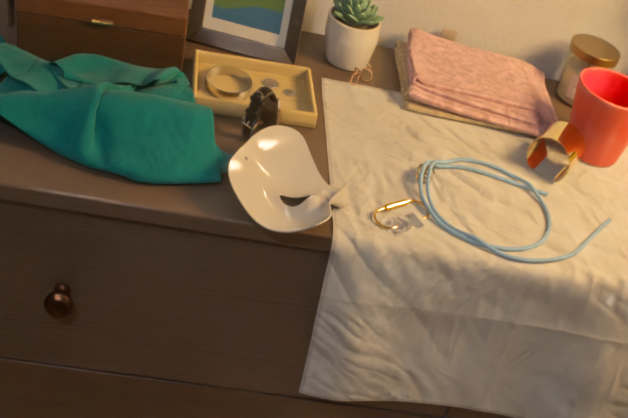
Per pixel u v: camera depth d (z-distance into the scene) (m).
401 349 1.086
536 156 1.225
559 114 1.356
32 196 0.961
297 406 1.164
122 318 1.074
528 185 1.161
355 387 1.102
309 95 1.206
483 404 1.145
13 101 1.003
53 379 1.125
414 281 1.033
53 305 1.018
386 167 1.136
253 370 1.127
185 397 1.149
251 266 1.037
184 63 1.231
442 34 1.399
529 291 1.048
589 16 1.404
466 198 1.120
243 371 1.127
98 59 1.140
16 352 1.098
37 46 1.140
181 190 1.009
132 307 1.065
